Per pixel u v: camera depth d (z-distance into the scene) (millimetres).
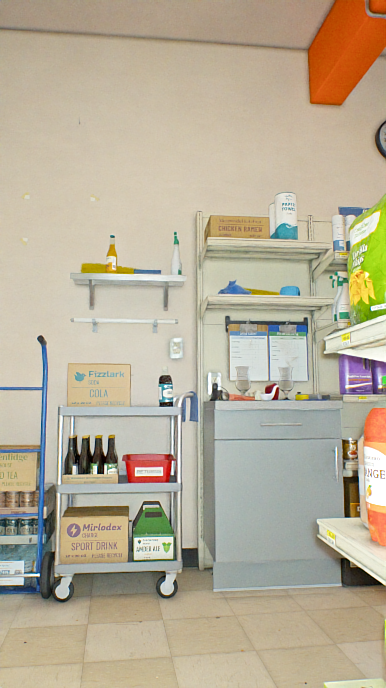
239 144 3028
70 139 2925
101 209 2890
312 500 2365
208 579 2492
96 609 2121
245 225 2605
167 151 2976
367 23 2443
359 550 921
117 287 2842
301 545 2333
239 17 2888
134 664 1665
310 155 3067
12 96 2922
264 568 2366
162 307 2854
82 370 2472
